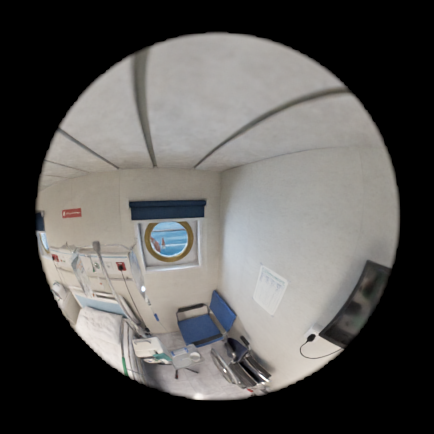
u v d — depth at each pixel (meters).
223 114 0.234
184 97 0.160
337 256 0.254
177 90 0.133
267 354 0.409
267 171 0.573
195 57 0.052
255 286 0.672
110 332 0.332
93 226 0.622
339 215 0.258
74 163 0.241
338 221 0.262
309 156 0.342
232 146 0.456
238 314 0.835
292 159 0.423
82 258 0.520
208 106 0.200
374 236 0.113
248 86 0.123
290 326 0.362
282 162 0.476
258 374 0.232
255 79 0.100
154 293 0.945
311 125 0.184
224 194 1.024
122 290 0.784
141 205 0.763
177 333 1.093
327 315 0.208
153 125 0.253
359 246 0.171
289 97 0.121
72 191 0.448
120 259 0.724
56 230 0.326
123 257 0.735
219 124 0.287
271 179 0.555
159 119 0.230
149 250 0.958
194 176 0.958
